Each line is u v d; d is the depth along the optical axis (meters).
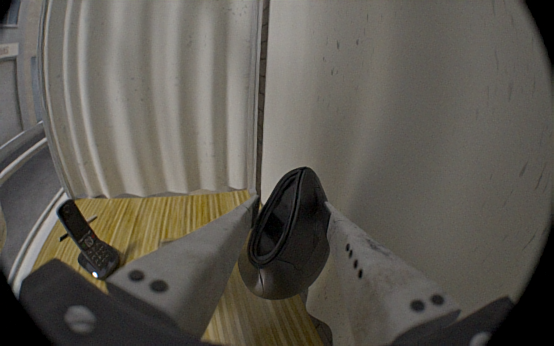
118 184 0.478
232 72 0.463
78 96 0.351
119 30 0.325
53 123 0.332
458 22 0.065
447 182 0.090
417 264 0.102
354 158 0.185
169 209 0.467
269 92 0.409
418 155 0.112
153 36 0.371
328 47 0.189
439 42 0.082
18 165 0.444
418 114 0.107
